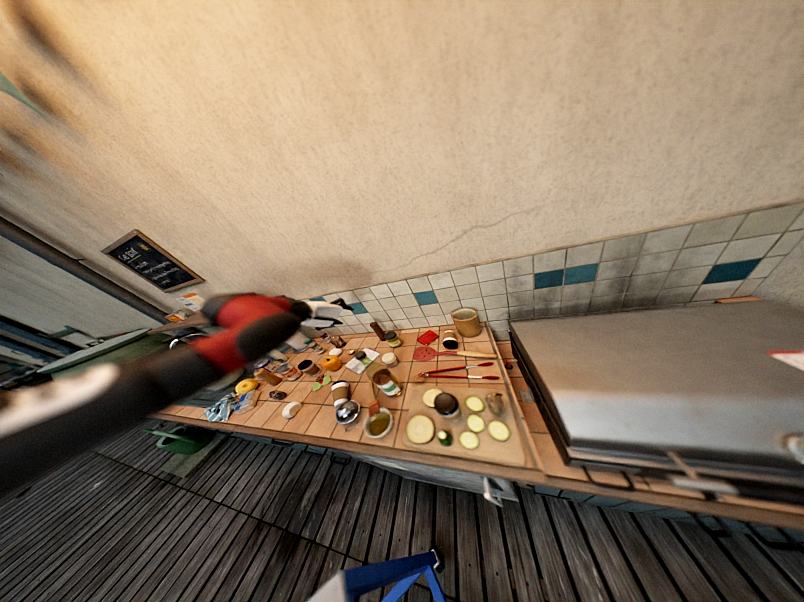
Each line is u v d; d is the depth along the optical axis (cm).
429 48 39.1
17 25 47.1
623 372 41.1
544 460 49.8
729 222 48.3
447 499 87.1
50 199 84.1
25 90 56.5
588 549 65.8
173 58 46.4
